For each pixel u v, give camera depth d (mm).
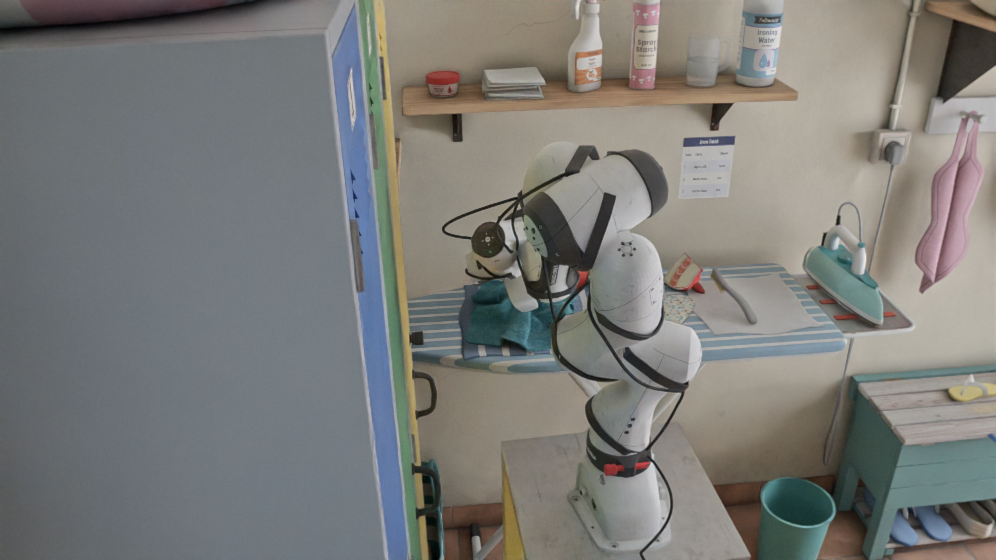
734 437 2395
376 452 706
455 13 1751
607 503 1423
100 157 537
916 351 2309
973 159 1972
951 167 1968
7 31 557
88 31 545
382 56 1091
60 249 564
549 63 1822
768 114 1927
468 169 1923
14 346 597
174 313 597
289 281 593
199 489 677
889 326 1823
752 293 1943
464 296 1955
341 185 563
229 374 626
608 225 1122
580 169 1182
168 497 678
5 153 529
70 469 655
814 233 2093
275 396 639
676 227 2047
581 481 1516
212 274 585
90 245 565
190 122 532
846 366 2170
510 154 1915
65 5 530
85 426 636
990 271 2203
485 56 1801
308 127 541
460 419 2268
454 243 2011
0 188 540
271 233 574
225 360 620
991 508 2368
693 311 1872
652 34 1701
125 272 578
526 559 1444
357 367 634
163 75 516
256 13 590
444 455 2323
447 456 2326
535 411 2279
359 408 652
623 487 1427
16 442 638
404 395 1241
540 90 1736
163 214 560
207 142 539
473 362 1712
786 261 2125
